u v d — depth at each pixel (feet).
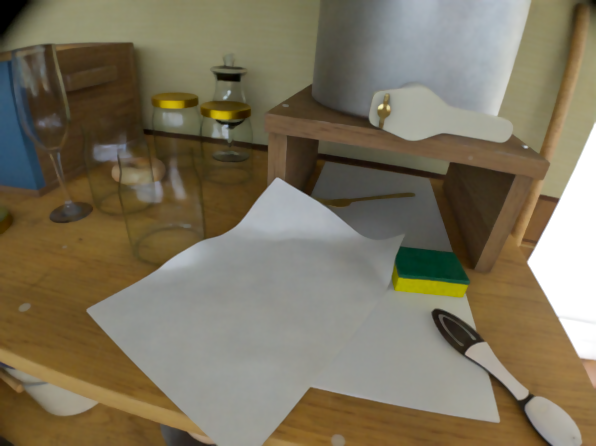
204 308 1.019
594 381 4.021
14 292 0.974
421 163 2.202
